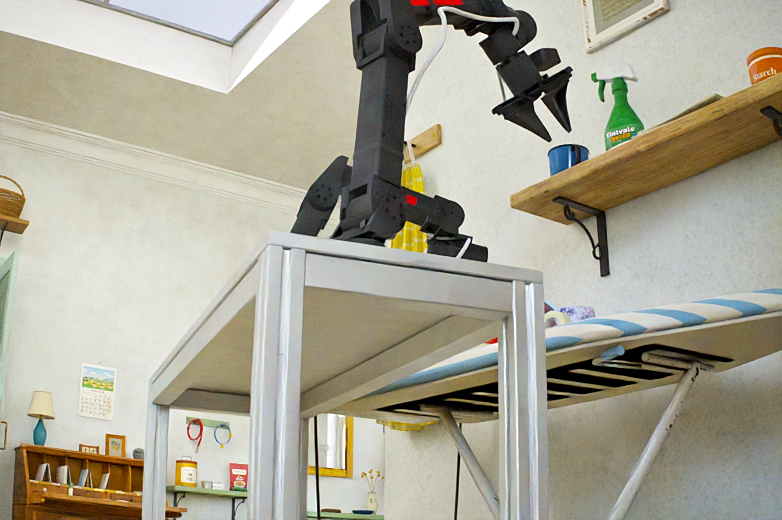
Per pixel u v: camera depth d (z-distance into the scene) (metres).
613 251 1.774
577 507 1.705
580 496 1.705
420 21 1.304
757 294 1.083
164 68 4.965
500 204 2.102
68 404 5.245
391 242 2.390
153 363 5.666
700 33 1.676
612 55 1.879
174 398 1.558
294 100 5.261
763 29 1.543
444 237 1.778
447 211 1.748
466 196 2.217
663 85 1.740
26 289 5.273
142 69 4.882
